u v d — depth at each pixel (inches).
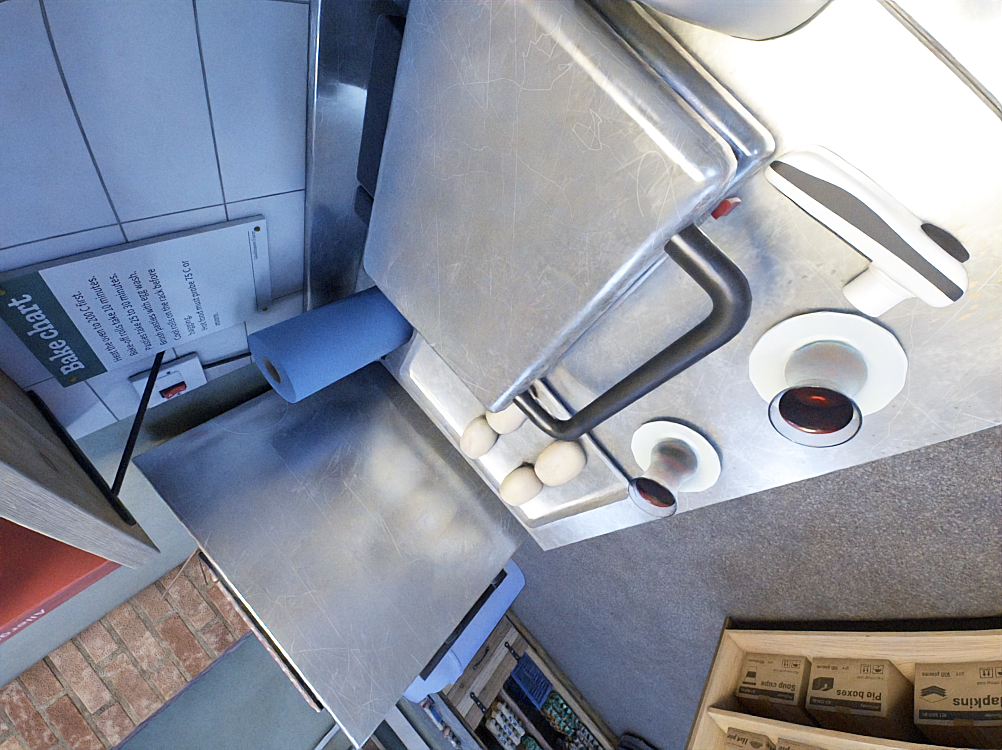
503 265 12.80
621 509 23.76
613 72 8.50
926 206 10.42
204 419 31.67
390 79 12.70
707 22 7.60
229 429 28.51
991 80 8.77
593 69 8.65
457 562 30.92
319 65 16.05
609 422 20.88
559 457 22.30
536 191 10.81
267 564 25.88
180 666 51.44
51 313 16.31
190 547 53.45
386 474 31.69
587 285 11.25
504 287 13.24
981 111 9.10
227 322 23.83
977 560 44.98
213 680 118.89
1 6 9.21
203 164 16.34
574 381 20.99
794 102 10.98
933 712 45.56
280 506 27.65
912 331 11.80
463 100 10.86
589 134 9.29
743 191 12.61
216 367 26.99
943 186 10.07
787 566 61.08
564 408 21.99
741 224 13.06
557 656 137.43
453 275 14.52
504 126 10.49
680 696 99.48
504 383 15.78
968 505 43.03
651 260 10.29
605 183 9.59
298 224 22.23
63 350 17.95
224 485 26.86
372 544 28.97
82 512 13.36
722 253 9.54
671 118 8.35
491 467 30.88
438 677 100.61
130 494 32.73
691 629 83.46
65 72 11.49
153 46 12.51
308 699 36.21
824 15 9.90
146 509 36.63
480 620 110.50
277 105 16.58
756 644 67.38
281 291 25.54
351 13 15.40
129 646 50.27
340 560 27.68
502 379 15.73
